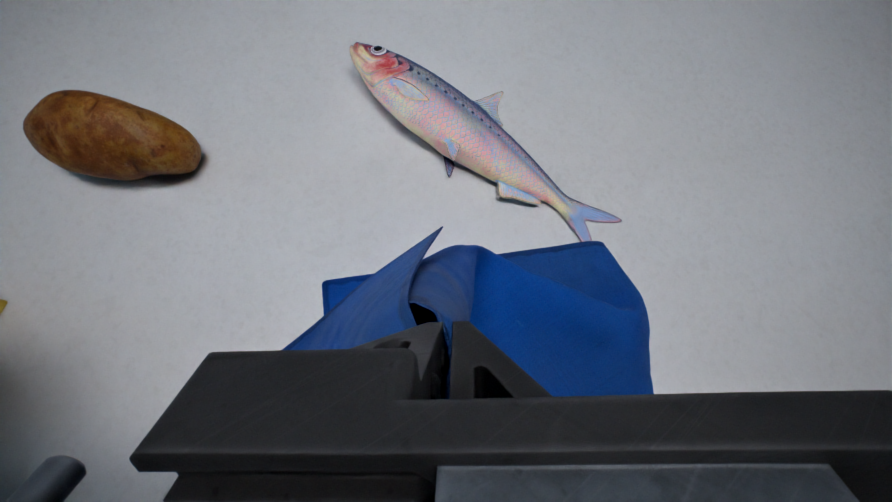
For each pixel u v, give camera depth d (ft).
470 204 0.979
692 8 1.235
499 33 1.175
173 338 0.850
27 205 0.946
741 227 0.979
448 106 0.948
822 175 1.037
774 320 0.900
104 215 0.943
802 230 0.981
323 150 1.020
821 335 0.891
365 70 0.981
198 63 1.107
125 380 0.819
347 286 0.896
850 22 1.232
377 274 0.653
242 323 0.865
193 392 0.169
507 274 0.877
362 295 0.593
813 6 1.252
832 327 0.898
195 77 1.090
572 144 1.048
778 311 0.908
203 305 0.876
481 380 0.291
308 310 0.879
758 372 0.860
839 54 1.185
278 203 0.966
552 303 0.841
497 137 0.961
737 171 1.034
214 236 0.932
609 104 1.097
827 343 0.886
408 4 1.206
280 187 0.981
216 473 0.170
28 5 1.163
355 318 0.504
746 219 0.987
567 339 0.836
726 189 1.015
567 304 0.829
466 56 1.141
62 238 0.920
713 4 1.244
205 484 0.168
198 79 1.088
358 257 0.924
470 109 0.971
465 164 0.971
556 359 0.843
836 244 0.970
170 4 1.180
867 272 0.947
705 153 1.051
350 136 1.037
